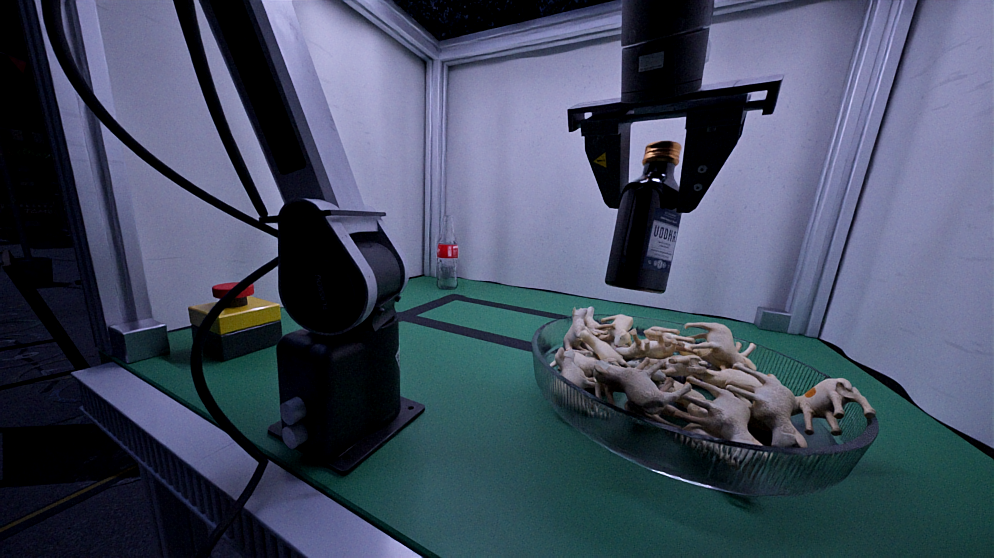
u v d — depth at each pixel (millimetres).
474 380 352
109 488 1135
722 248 642
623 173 305
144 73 391
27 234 7462
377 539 180
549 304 684
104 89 333
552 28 670
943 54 400
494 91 797
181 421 267
